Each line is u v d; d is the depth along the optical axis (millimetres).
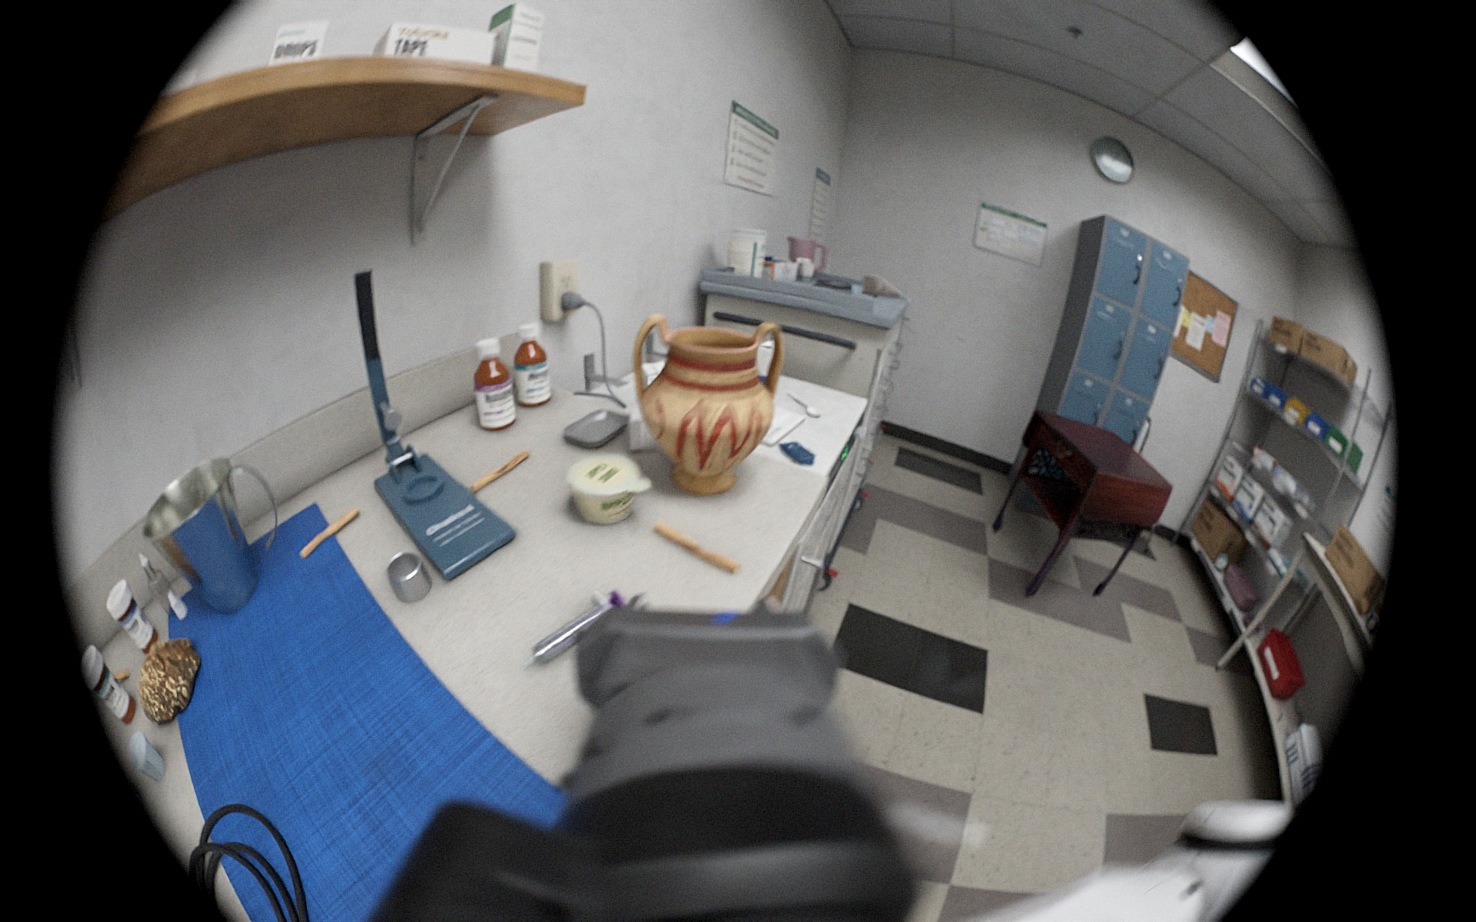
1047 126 1379
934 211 2028
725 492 507
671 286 1136
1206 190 874
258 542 294
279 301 301
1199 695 825
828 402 939
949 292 2216
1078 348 1604
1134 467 1194
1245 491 1124
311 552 312
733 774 65
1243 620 894
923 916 517
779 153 1410
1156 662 1075
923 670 1237
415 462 442
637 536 425
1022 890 495
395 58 171
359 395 458
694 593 367
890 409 2744
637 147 793
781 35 1046
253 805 79
